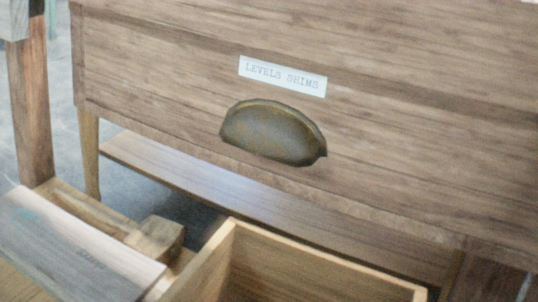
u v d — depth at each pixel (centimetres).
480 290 47.0
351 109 25.7
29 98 90.0
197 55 31.0
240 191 99.5
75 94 39.2
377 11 22.0
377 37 22.3
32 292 66.5
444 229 23.9
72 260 68.6
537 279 25.6
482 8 19.3
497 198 21.8
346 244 82.7
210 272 61.2
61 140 149.0
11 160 133.9
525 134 20.6
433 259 77.6
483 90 19.8
